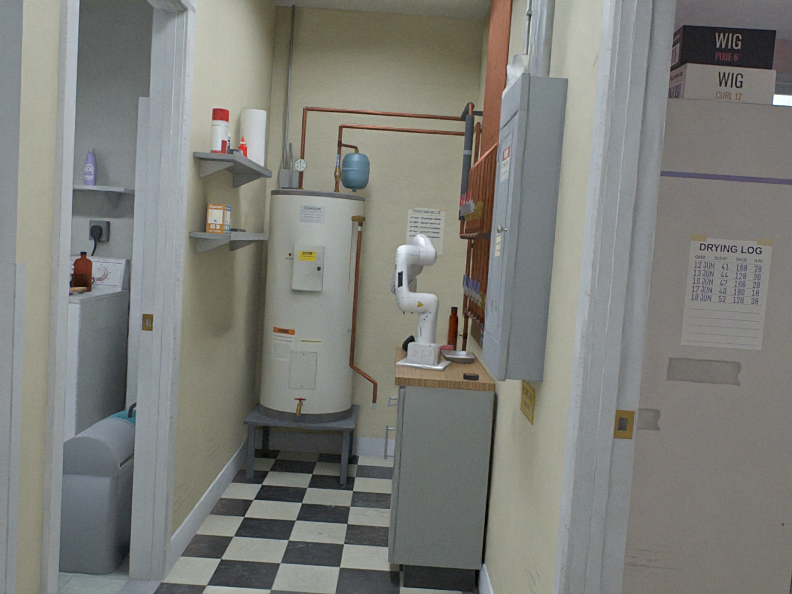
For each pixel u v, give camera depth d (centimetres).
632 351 161.5
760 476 206.0
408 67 451.6
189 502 323.7
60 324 181.2
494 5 342.9
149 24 451.0
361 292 461.9
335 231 406.1
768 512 206.7
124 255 461.4
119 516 290.9
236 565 303.4
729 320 202.9
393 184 456.8
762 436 205.2
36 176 167.9
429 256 318.5
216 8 312.8
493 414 299.0
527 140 204.3
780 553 207.6
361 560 316.1
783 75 448.5
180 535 306.6
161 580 285.8
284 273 408.4
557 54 219.8
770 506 206.6
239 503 372.3
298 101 453.6
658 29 156.5
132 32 451.5
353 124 454.4
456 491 290.8
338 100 453.4
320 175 456.8
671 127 199.3
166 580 286.6
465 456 289.8
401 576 303.6
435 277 460.8
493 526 279.6
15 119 159.0
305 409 410.4
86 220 460.0
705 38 203.4
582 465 163.5
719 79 203.5
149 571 283.8
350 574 302.2
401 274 312.9
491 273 237.8
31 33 161.4
